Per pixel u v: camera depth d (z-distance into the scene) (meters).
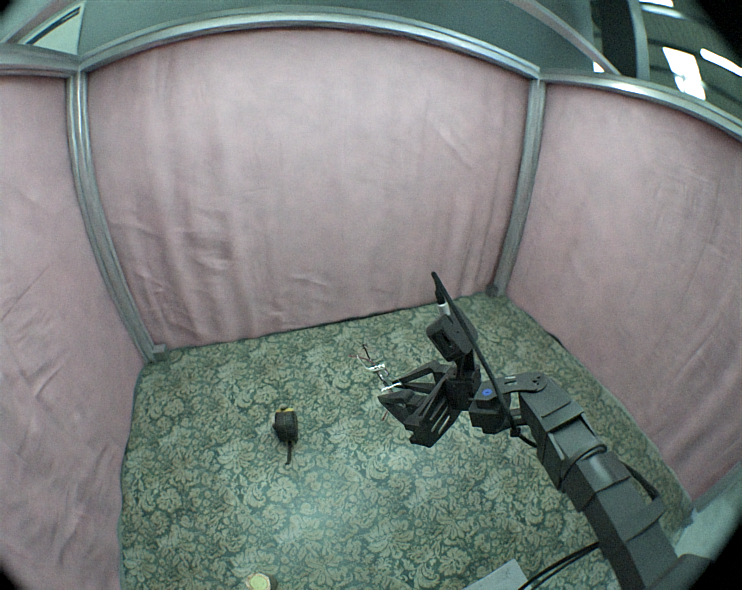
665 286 0.383
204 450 0.476
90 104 0.317
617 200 0.489
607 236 0.547
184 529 0.321
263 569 0.290
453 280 0.918
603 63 0.299
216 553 0.298
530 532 0.318
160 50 0.329
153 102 0.389
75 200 0.379
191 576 0.243
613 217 0.515
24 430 0.156
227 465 0.457
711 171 0.182
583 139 0.530
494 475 0.440
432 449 0.507
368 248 0.753
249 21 0.334
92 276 0.459
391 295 0.868
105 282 0.502
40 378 0.236
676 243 0.335
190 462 0.446
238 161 0.535
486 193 0.777
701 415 0.233
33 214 0.244
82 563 0.119
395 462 0.486
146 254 0.562
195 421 0.533
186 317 0.681
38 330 0.252
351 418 0.575
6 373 0.155
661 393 0.383
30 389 0.204
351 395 0.629
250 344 0.759
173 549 0.279
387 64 0.503
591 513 0.100
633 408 0.472
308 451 0.504
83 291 0.422
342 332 0.814
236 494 0.407
